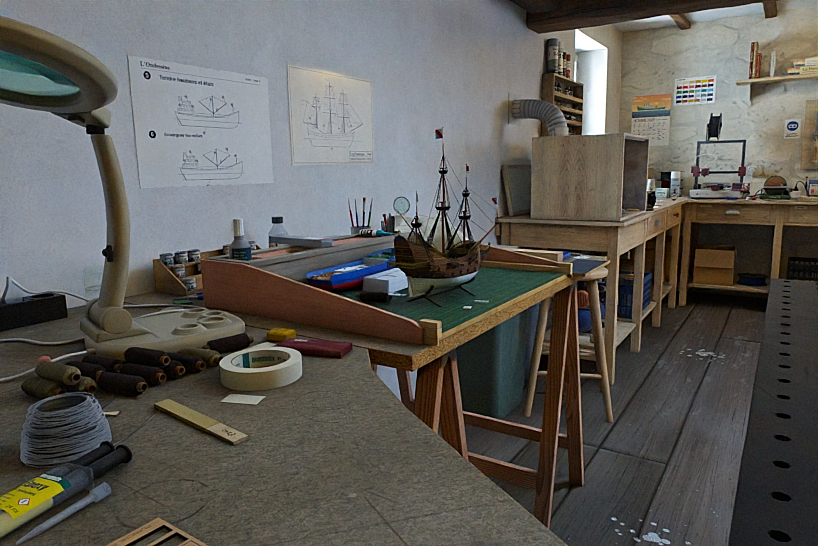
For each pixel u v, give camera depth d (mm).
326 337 972
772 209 3976
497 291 1248
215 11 1489
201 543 434
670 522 1734
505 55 2964
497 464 1741
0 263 1124
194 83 1452
